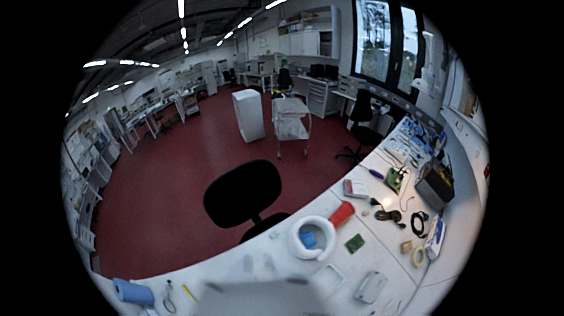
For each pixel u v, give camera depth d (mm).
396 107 1727
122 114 3678
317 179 1746
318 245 425
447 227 200
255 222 902
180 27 2011
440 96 671
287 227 488
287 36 2626
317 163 1953
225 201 550
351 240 415
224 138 2588
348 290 278
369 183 595
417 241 308
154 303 163
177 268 926
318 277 337
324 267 347
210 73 4750
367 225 446
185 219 1388
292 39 2601
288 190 1658
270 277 354
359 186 556
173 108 5453
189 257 1052
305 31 2097
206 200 501
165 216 1391
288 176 1814
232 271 104
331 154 2077
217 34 4078
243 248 433
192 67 5705
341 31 1637
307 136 1805
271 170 638
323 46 2293
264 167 600
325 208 531
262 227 811
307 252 360
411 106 1359
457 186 236
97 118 1485
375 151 768
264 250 428
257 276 357
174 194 1660
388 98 1744
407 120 1236
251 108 1947
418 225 361
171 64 4706
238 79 6791
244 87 5968
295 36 2453
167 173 1987
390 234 388
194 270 351
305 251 362
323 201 555
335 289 281
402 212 442
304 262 386
